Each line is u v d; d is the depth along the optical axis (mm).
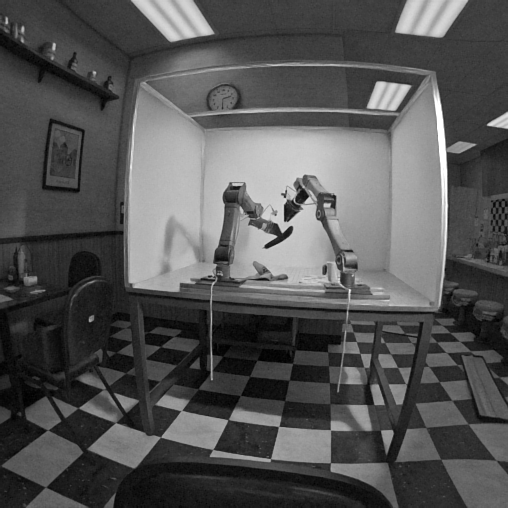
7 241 1862
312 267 2180
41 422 1356
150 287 1396
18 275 1791
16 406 1375
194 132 2085
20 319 1999
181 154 1910
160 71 3098
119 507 280
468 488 969
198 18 2463
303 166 2130
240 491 250
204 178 2286
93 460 1142
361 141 2027
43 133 2118
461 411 1534
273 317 2851
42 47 1870
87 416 1539
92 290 1250
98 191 3011
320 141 2088
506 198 5177
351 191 2076
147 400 1456
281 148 2150
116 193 3330
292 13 2354
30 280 1682
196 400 1914
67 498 914
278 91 2856
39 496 902
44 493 917
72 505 888
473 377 1926
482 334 2651
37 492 917
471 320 3404
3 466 1007
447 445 1250
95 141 2853
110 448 1294
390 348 2780
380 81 3628
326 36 2681
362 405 1825
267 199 2203
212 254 2323
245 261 2276
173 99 3093
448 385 1905
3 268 1838
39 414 1425
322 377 2273
